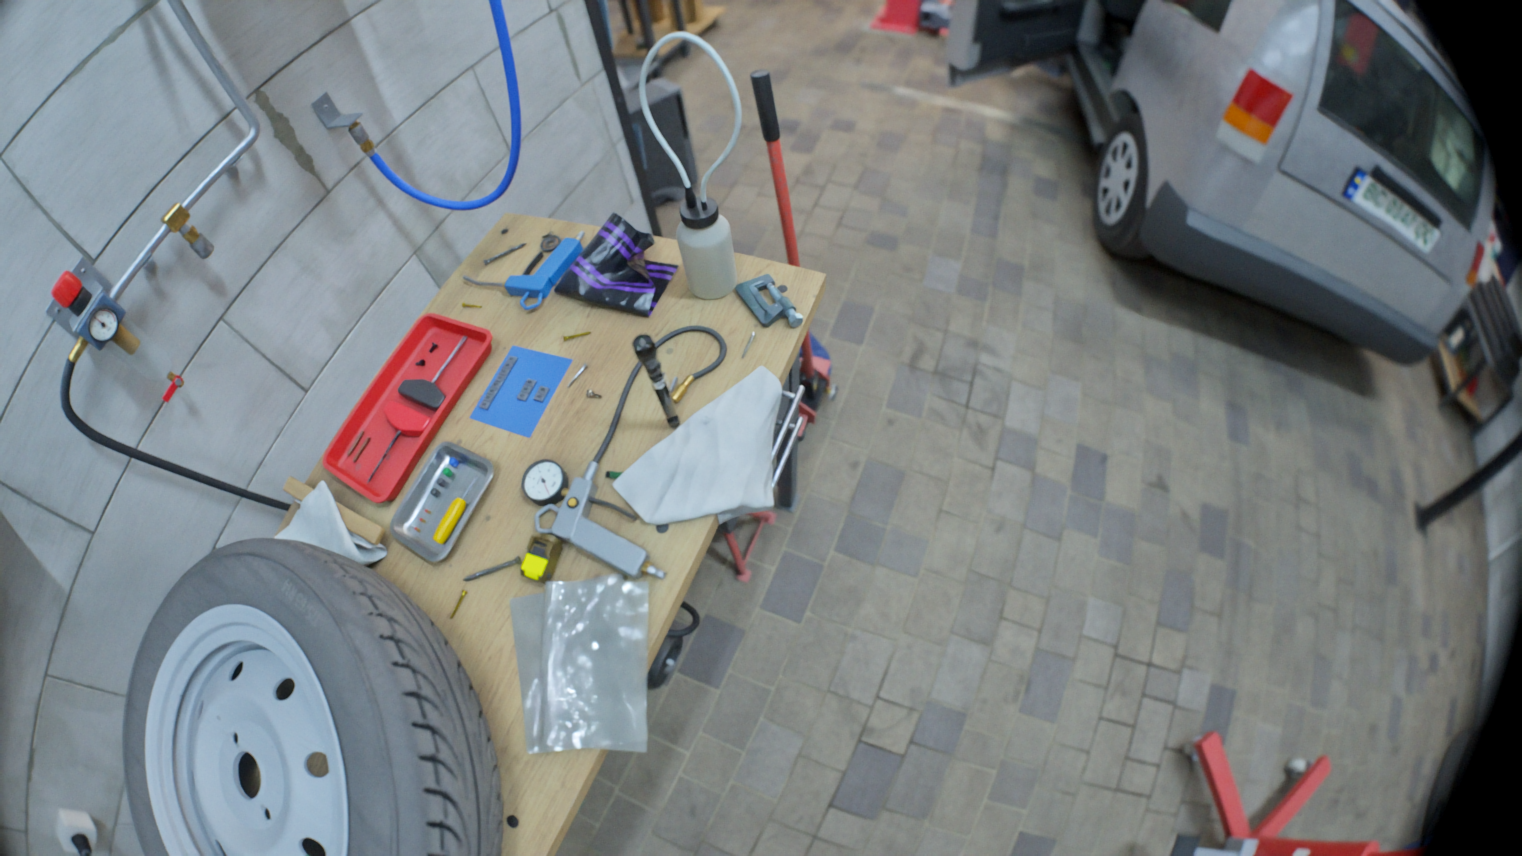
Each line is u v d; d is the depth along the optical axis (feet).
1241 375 4.718
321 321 2.359
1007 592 4.235
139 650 1.419
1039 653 3.928
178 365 1.685
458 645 1.893
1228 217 3.519
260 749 1.343
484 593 1.983
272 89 1.623
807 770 3.824
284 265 2.053
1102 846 2.991
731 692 4.219
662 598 1.890
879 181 6.889
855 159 7.187
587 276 2.567
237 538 2.168
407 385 2.442
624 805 3.860
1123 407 4.835
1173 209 3.925
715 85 8.788
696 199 2.177
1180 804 2.953
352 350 2.601
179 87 1.229
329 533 2.103
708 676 4.309
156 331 1.543
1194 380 4.814
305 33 1.618
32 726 0.955
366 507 2.248
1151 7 3.621
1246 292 3.998
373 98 2.116
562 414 2.323
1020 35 5.975
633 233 2.582
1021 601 4.169
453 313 2.748
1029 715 3.704
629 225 2.563
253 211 1.800
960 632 4.150
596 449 2.216
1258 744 2.938
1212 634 3.591
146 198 1.311
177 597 1.510
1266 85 2.391
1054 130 7.195
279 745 1.318
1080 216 6.188
